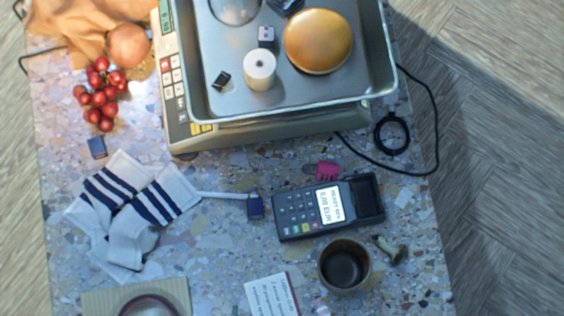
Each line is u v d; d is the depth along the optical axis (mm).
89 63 1659
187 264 1566
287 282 1553
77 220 1584
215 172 1611
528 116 2650
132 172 1599
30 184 2584
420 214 1593
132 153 1619
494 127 2640
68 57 1667
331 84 1542
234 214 1590
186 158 1605
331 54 1506
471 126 2640
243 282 1558
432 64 2691
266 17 1574
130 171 1600
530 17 2734
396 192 1603
